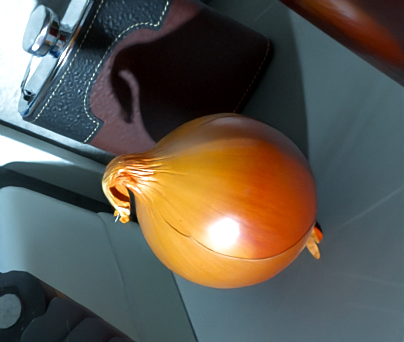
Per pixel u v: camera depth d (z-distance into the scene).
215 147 0.301
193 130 0.312
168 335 0.457
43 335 0.129
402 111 0.314
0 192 0.493
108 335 0.126
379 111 0.325
